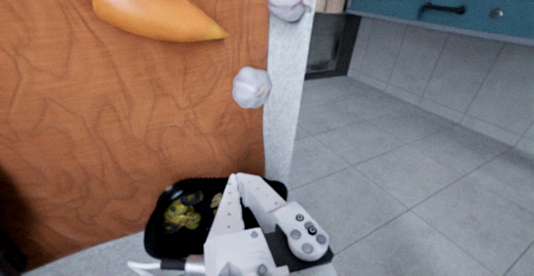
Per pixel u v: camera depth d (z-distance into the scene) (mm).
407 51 1247
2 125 215
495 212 665
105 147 268
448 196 703
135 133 277
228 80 305
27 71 206
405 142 940
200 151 335
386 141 935
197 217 374
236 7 266
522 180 796
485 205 684
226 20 268
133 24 196
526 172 836
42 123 228
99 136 259
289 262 132
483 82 1016
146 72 253
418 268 510
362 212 627
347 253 526
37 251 286
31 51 201
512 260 545
